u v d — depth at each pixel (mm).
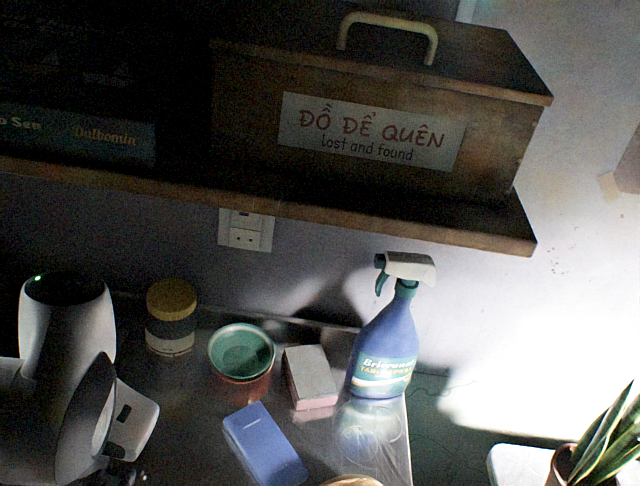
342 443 847
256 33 485
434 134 510
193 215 871
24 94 481
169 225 885
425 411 1125
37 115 477
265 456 793
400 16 593
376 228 518
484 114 497
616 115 740
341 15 563
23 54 541
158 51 597
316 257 907
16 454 430
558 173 795
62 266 947
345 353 984
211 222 877
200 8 688
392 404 916
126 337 927
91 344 494
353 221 515
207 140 566
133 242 909
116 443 560
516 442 1170
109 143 491
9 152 496
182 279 950
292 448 810
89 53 566
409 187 544
